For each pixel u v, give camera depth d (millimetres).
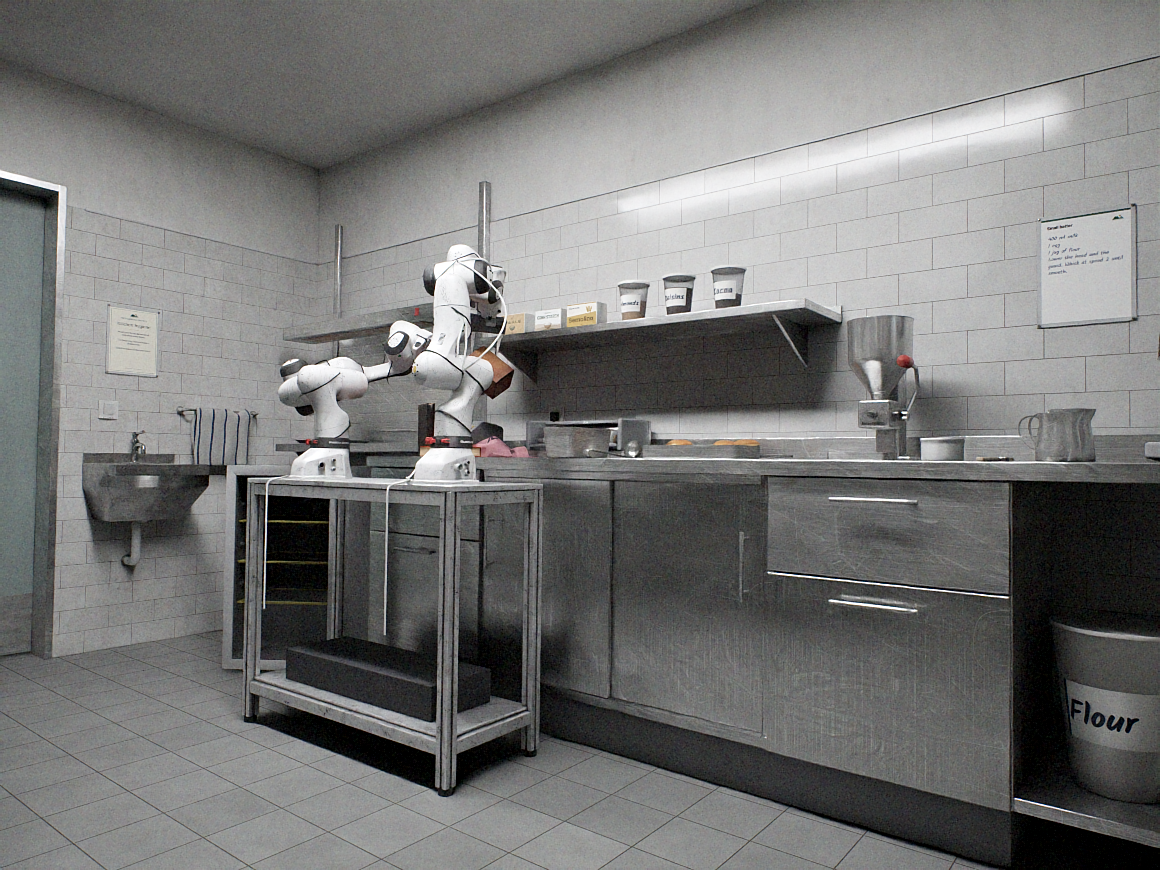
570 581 2403
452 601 2067
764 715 2020
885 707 1816
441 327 2307
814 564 1930
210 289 3967
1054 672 2190
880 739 1821
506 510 2577
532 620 2334
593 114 3263
